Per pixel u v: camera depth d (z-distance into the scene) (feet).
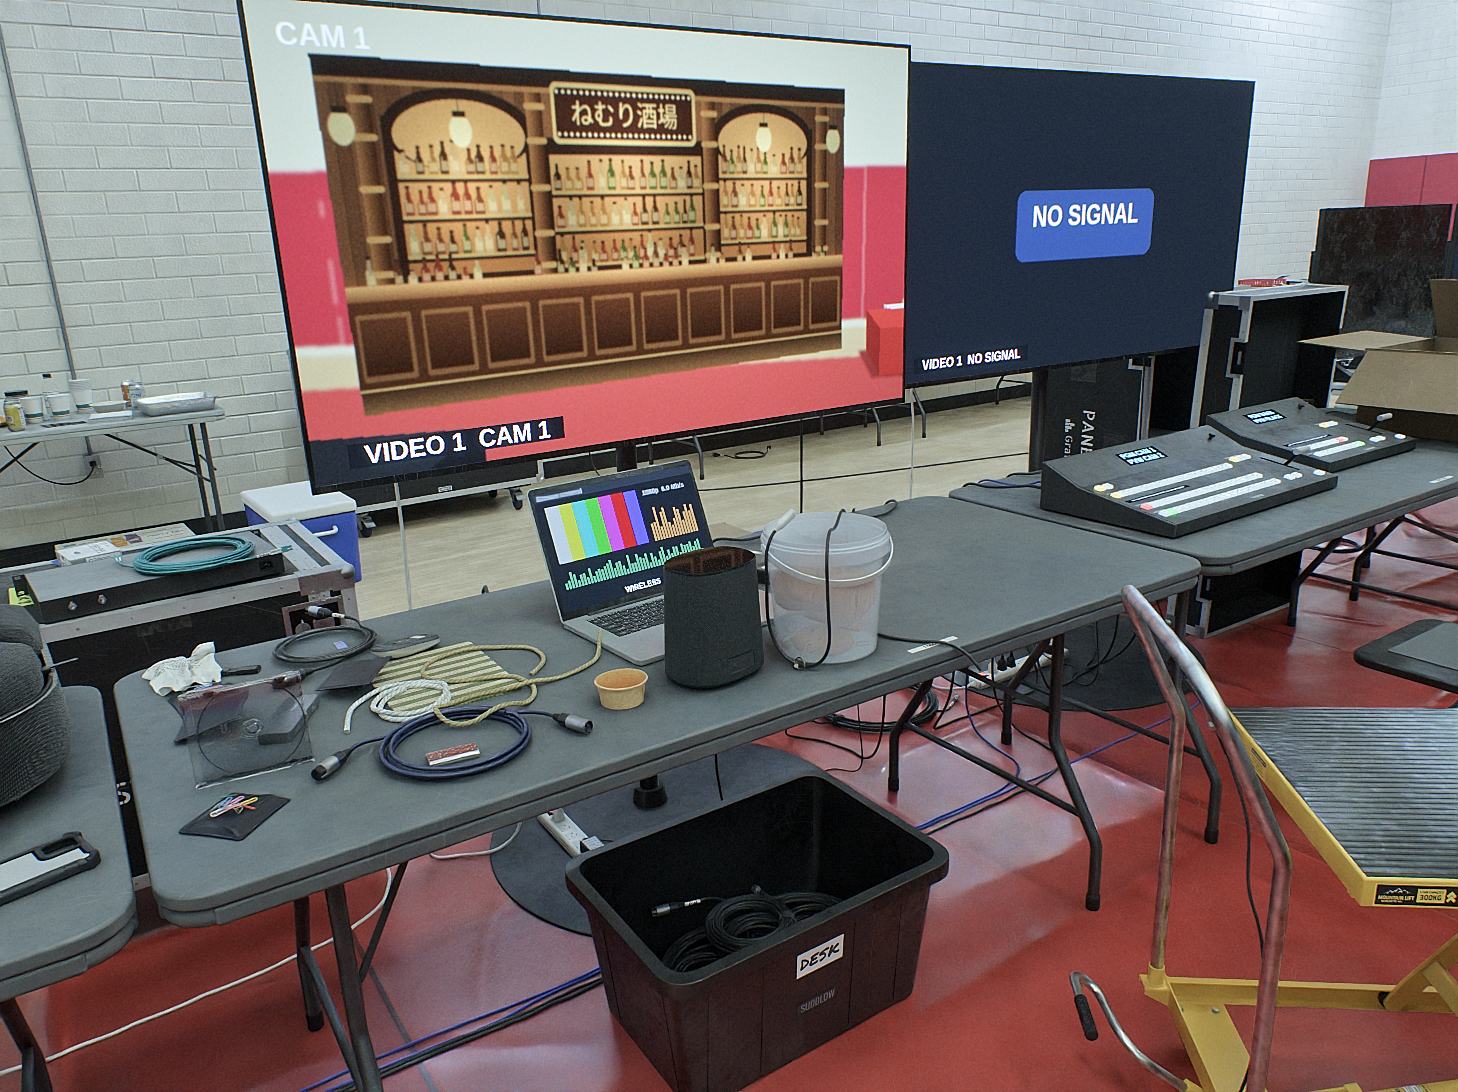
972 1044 5.920
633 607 6.063
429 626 6.000
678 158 6.975
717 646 4.893
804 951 5.594
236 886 3.590
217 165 16.745
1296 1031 5.906
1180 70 29.660
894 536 7.375
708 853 6.649
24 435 14.040
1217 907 7.005
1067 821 8.100
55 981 3.339
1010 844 7.831
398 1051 6.061
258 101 5.551
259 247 17.336
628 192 6.833
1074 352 10.326
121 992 6.659
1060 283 10.006
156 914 7.448
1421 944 6.562
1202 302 11.126
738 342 7.572
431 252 6.226
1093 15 27.227
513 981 6.600
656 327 7.175
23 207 15.450
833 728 9.812
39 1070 5.441
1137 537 7.093
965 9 24.766
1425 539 14.662
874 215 7.989
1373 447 8.981
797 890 7.094
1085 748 9.221
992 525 7.539
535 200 6.503
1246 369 11.343
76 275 15.993
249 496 15.092
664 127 6.868
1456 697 9.867
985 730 9.637
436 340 6.363
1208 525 7.202
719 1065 5.483
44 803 4.191
